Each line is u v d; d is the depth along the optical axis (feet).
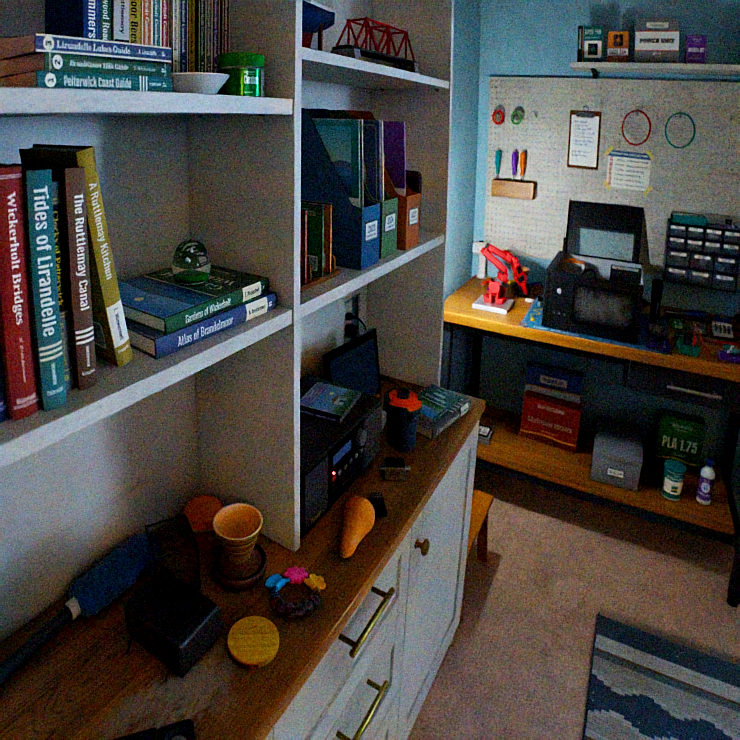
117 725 2.135
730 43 6.882
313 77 4.215
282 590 2.974
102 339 2.267
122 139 2.993
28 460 2.586
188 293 2.751
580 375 8.196
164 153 3.277
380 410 4.234
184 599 2.623
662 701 4.721
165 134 3.271
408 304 5.547
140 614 2.513
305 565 3.172
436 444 4.493
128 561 2.920
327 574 3.104
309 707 2.708
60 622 2.534
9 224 1.712
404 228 4.504
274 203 3.067
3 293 1.716
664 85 7.417
